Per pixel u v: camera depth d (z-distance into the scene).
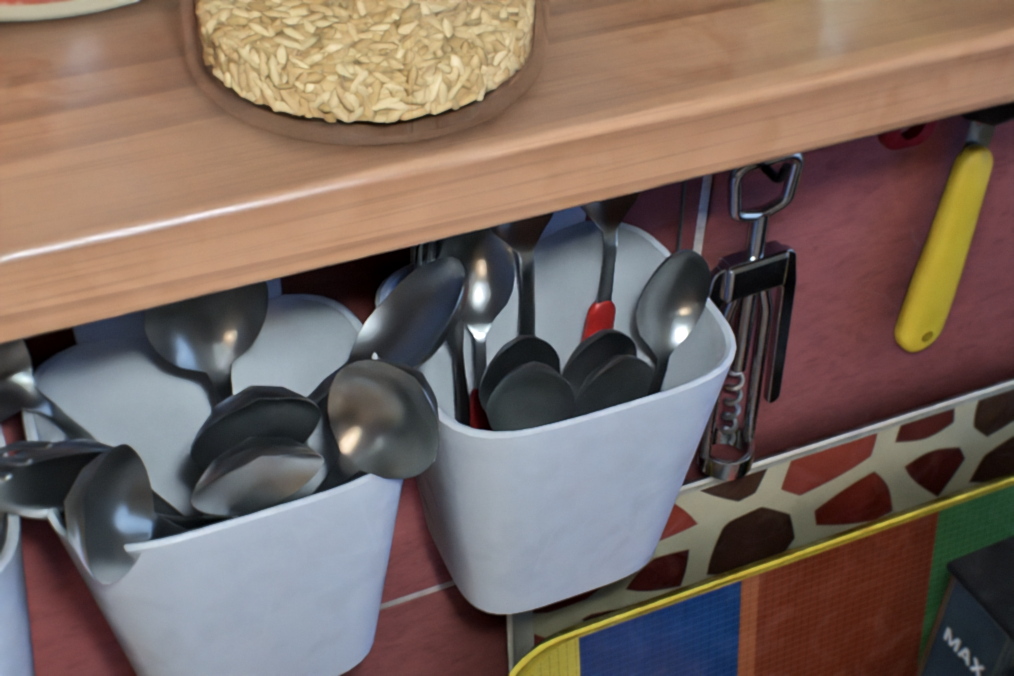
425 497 0.516
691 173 0.284
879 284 0.651
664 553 0.702
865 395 0.706
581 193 0.274
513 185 0.265
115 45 0.285
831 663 0.777
